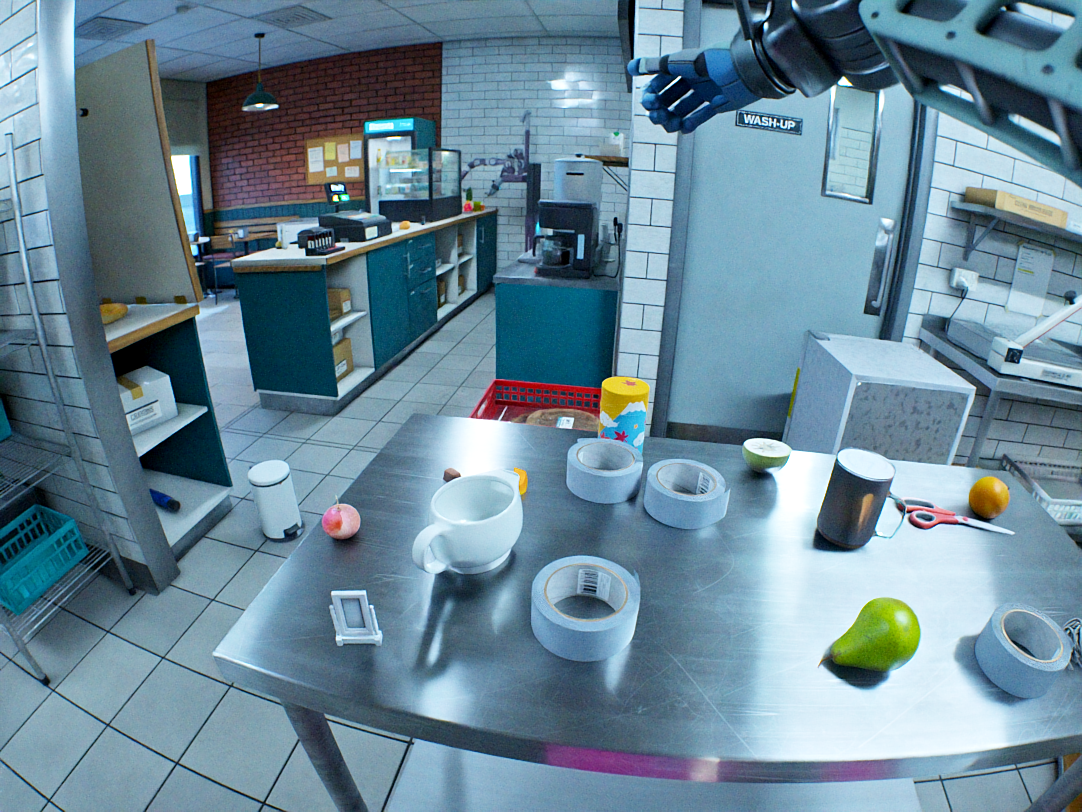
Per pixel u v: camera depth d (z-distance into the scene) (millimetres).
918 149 1636
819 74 309
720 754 396
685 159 1809
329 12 3780
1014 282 1712
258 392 3317
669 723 429
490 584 592
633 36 2593
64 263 1138
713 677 474
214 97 5731
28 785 856
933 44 187
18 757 913
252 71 5537
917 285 1828
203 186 6135
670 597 578
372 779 1145
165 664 1358
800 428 1833
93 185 1526
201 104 5688
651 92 421
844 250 1904
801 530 689
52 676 1196
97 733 1077
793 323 2069
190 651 1426
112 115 1362
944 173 1623
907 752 371
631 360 2181
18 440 1353
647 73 421
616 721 432
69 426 1313
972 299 1796
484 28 4706
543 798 946
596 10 4033
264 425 2887
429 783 962
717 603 568
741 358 2172
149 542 1582
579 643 484
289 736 1223
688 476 765
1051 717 363
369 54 5317
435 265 4252
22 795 822
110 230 1629
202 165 6019
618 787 970
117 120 1372
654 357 2159
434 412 3112
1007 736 359
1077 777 431
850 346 1687
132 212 1574
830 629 522
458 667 483
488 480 660
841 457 646
